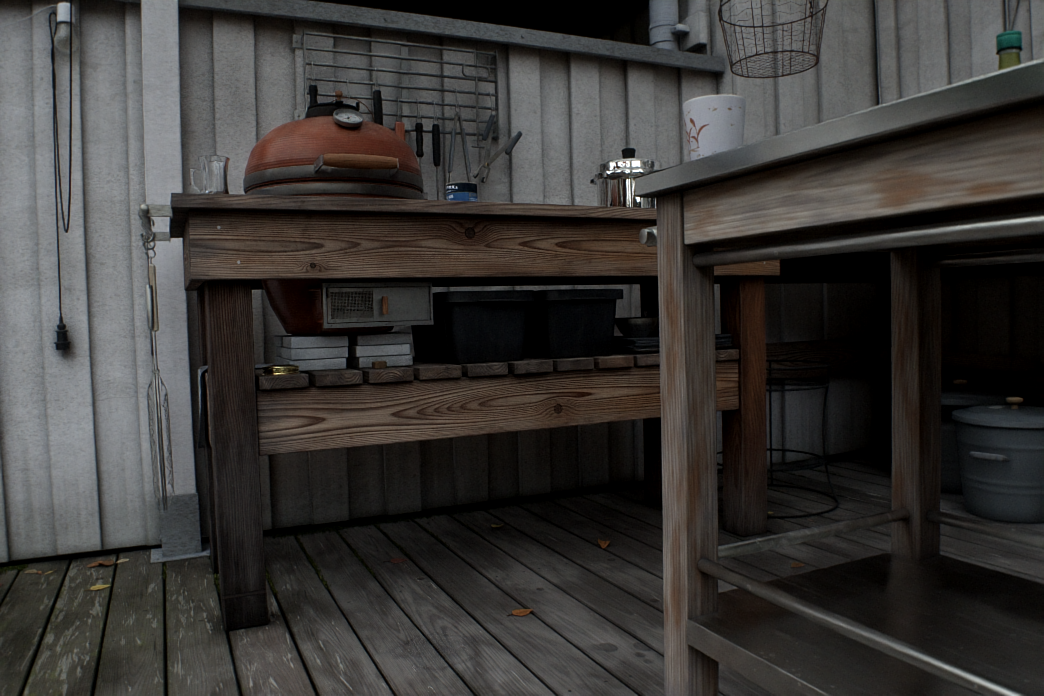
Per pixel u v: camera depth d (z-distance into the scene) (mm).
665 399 1067
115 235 2151
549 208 1828
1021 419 2163
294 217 1612
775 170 863
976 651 897
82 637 1576
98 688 1348
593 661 1448
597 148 2770
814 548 2054
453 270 1763
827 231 1170
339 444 1706
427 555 2105
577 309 1973
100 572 2001
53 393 2077
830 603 1072
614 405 1999
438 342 1946
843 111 3123
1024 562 1857
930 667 719
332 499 2409
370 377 1714
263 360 2311
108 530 2163
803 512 2419
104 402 2151
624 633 1553
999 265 2712
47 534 2097
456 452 2577
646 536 2224
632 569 1943
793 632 981
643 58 2789
